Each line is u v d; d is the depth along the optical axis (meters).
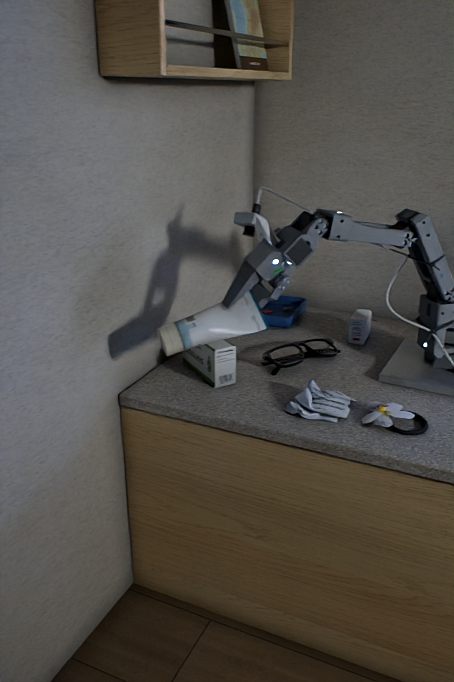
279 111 1.172
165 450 0.916
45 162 0.702
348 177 1.160
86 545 0.905
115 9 0.721
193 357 0.977
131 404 0.907
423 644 0.839
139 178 0.876
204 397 0.901
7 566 0.754
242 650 0.926
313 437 0.798
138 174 0.872
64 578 0.868
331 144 1.152
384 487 0.780
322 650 0.922
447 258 1.135
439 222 1.119
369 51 1.071
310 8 1.086
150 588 1.039
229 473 0.879
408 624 0.838
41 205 0.707
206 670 0.894
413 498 0.768
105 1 0.723
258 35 1.045
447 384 0.912
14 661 0.796
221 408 0.870
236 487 0.882
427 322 0.938
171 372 0.981
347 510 0.816
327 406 0.854
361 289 1.225
